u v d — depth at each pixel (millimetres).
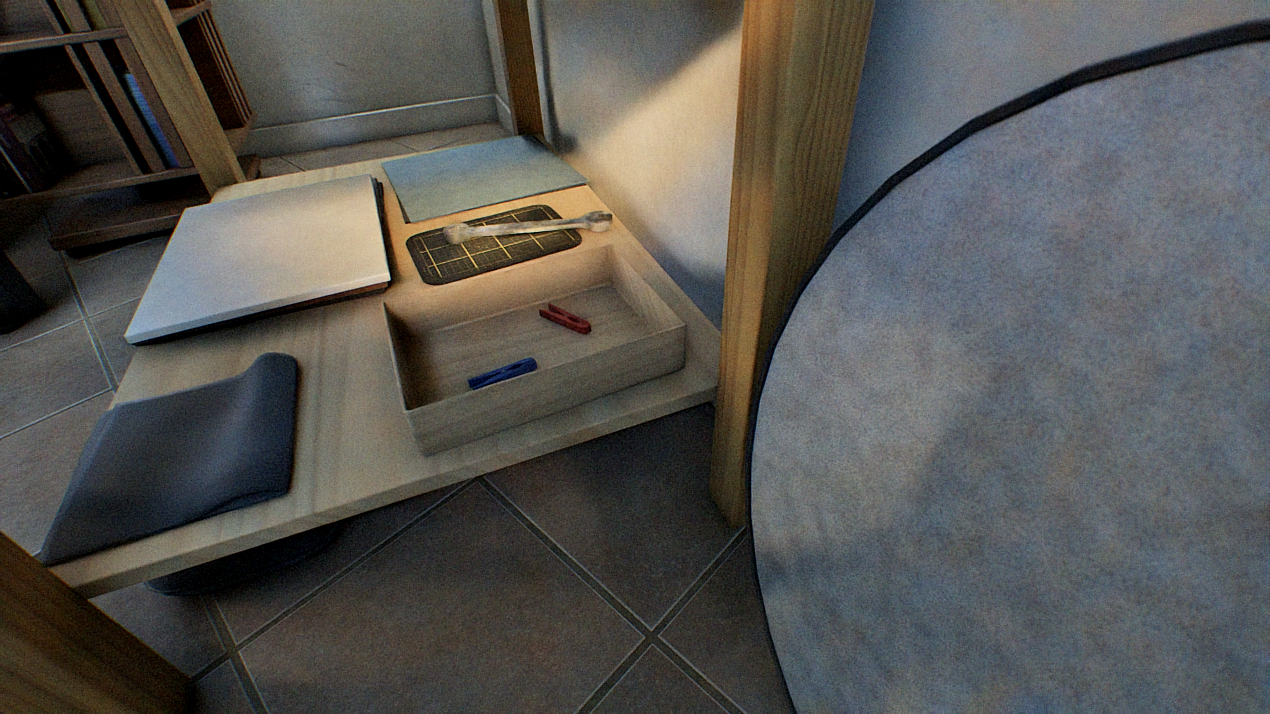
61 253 1282
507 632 565
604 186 1053
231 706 513
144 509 469
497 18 1124
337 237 799
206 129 1017
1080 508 264
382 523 671
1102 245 248
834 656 427
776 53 347
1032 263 276
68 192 1141
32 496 714
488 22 1716
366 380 604
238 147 1322
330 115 1755
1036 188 271
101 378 905
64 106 1184
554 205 946
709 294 748
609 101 906
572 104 1106
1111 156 241
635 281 659
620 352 547
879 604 383
